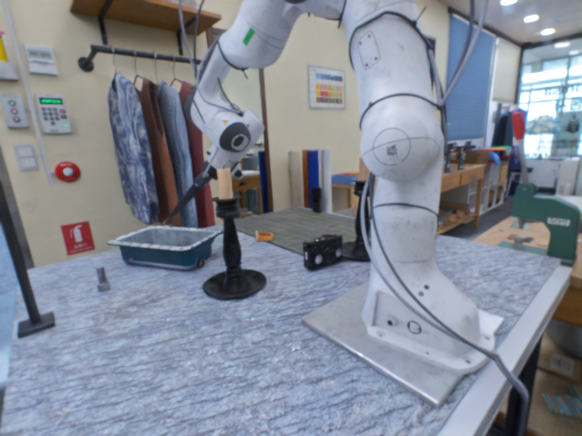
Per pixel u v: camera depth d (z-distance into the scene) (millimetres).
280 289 748
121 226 1671
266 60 629
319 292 724
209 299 719
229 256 736
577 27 4689
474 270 796
